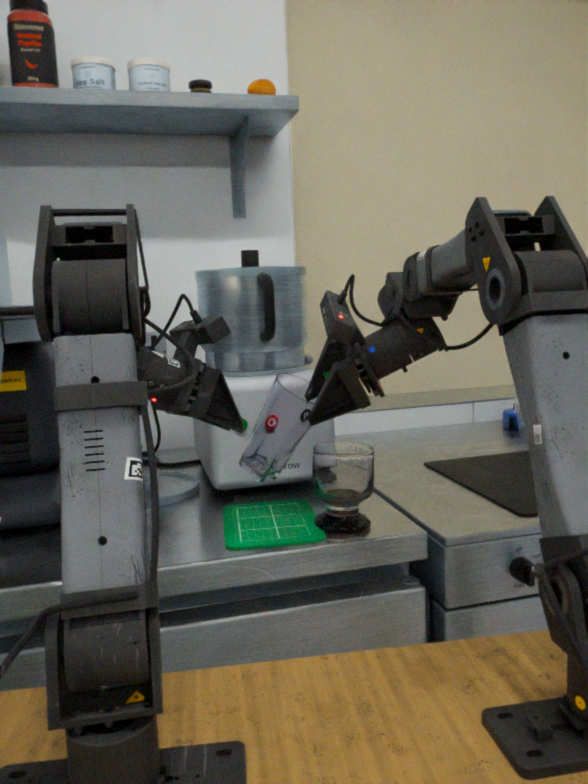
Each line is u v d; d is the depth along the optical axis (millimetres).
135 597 470
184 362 880
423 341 875
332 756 524
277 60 1430
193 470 1250
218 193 1432
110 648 460
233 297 1074
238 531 902
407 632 890
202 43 1389
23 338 910
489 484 1102
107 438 507
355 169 1732
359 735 548
